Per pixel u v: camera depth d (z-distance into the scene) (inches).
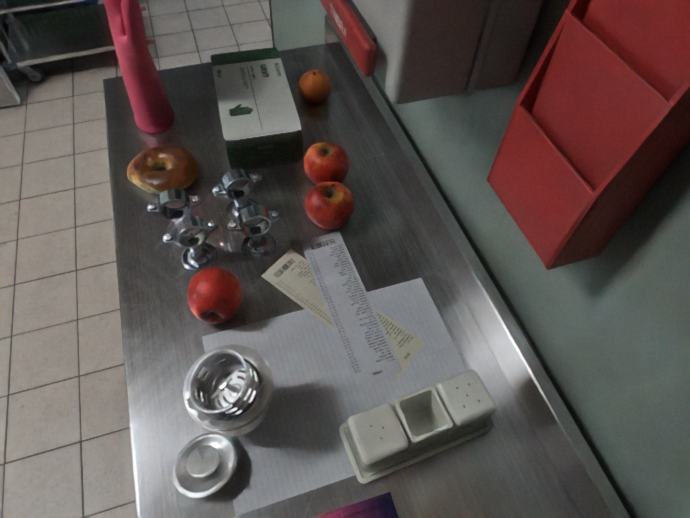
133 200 28.67
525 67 18.25
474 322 24.69
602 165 13.31
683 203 13.29
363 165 30.91
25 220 70.29
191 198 25.77
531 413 21.42
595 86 12.86
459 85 17.67
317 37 45.27
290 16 53.88
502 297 24.12
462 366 23.29
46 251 67.27
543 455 21.03
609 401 18.24
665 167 13.05
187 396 18.57
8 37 87.32
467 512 19.66
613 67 12.16
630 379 16.89
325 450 20.89
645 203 14.52
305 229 27.80
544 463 20.84
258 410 18.35
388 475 20.39
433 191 26.59
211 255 26.45
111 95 34.21
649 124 11.49
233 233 27.48
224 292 22.49
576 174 13.73
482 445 21.21
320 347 23.64
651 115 11.45
